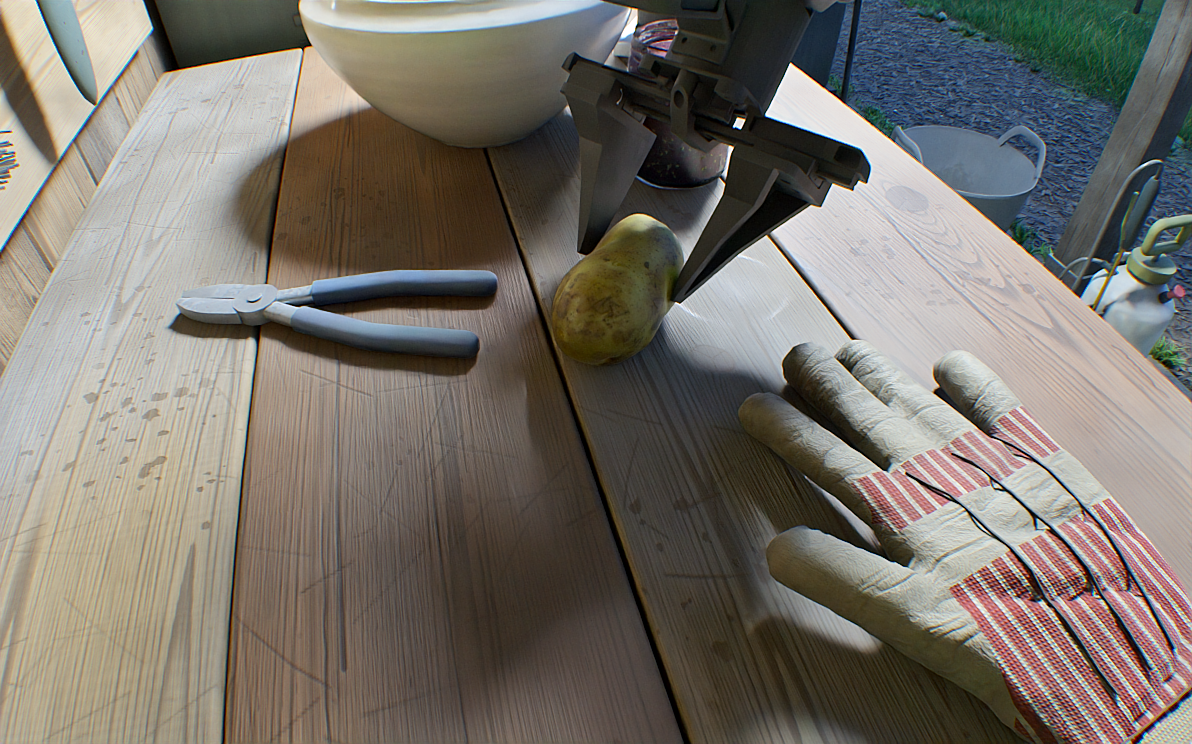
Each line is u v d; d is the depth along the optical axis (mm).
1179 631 209
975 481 244
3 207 345
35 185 381
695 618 243
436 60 390
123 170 505
